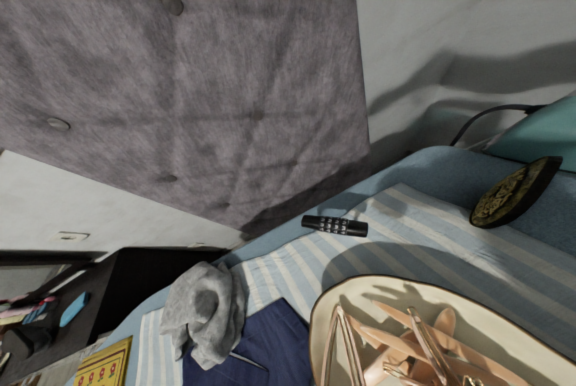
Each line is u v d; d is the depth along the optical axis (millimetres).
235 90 275
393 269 174
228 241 1218
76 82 216
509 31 418
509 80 480
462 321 124
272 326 199
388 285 154
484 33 450
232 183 446
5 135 236
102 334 528
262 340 196
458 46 505
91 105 238
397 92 574
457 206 176
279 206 601
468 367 104
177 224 782
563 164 156
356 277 156
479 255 149
